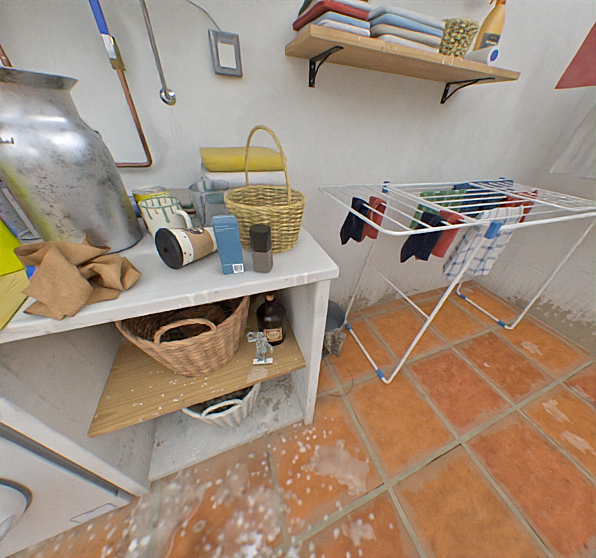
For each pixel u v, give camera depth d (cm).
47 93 34.9
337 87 83.8
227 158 58.9
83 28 56.1
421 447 98.4
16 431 46.5
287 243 52.1
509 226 70.6
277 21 68.2
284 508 80.5
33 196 37.8
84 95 62.2
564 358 142.9
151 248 51.2
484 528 79.3
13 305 34.3
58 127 36.4
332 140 93.8
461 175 132.5
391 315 166.2
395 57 67.2
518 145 136.3
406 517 80.5
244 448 94.4
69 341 57.8
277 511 79.8
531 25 98.0
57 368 52.7
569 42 109.7
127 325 60.4
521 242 172.9
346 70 81.8
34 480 53.0
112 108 65.6
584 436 105.9
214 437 93.6
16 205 46.7
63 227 41.3
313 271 47.4
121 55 60.7
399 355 137.5
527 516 82.5
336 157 98.5
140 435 82.6
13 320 32.2
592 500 87.2
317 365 75.5
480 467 93.8
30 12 52.3
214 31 62.3
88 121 65.2
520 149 138.9
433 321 163.5
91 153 40.1
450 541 76.3
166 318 85.3
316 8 55.1
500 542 76.8
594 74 89.2
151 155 74.8
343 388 118.3
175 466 85.2
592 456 99.3
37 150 35.1
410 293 185.7
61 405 51.9
